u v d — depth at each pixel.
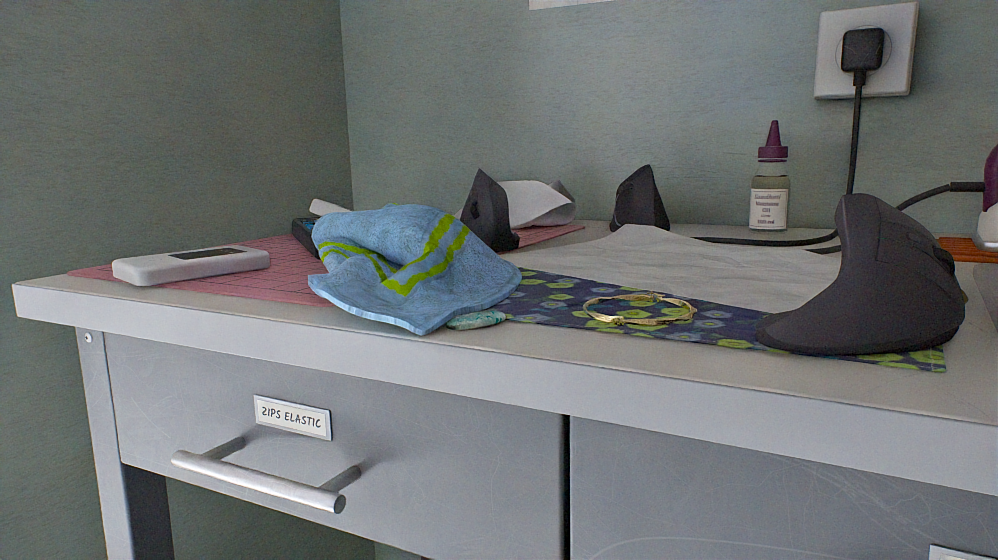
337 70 1.096
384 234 0.512
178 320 0.496
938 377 0.321
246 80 0.948
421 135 1.062
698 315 0.431
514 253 0.672
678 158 0.885
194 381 0.548
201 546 0.947
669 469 0.370
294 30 1.014
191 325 0.491
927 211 0.769
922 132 0.758
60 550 0.786
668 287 0.506
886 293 0.344
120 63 0.798
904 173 0.773
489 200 0.660
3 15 0.696
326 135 1.085
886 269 0.346
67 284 0.576
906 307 0.345
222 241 0.934
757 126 0.834
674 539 0.376
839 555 0.337
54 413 0.766
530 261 0.625
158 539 0.659
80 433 0.792
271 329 0.453
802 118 0.810
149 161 0.836
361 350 0.419
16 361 0.730
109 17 0.784
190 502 0.925
